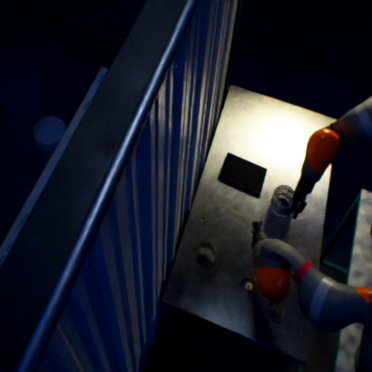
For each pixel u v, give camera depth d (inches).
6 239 77.48
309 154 67.78
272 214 82.97
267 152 90.86
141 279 52.86
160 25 36.08
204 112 72.66
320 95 151.34
